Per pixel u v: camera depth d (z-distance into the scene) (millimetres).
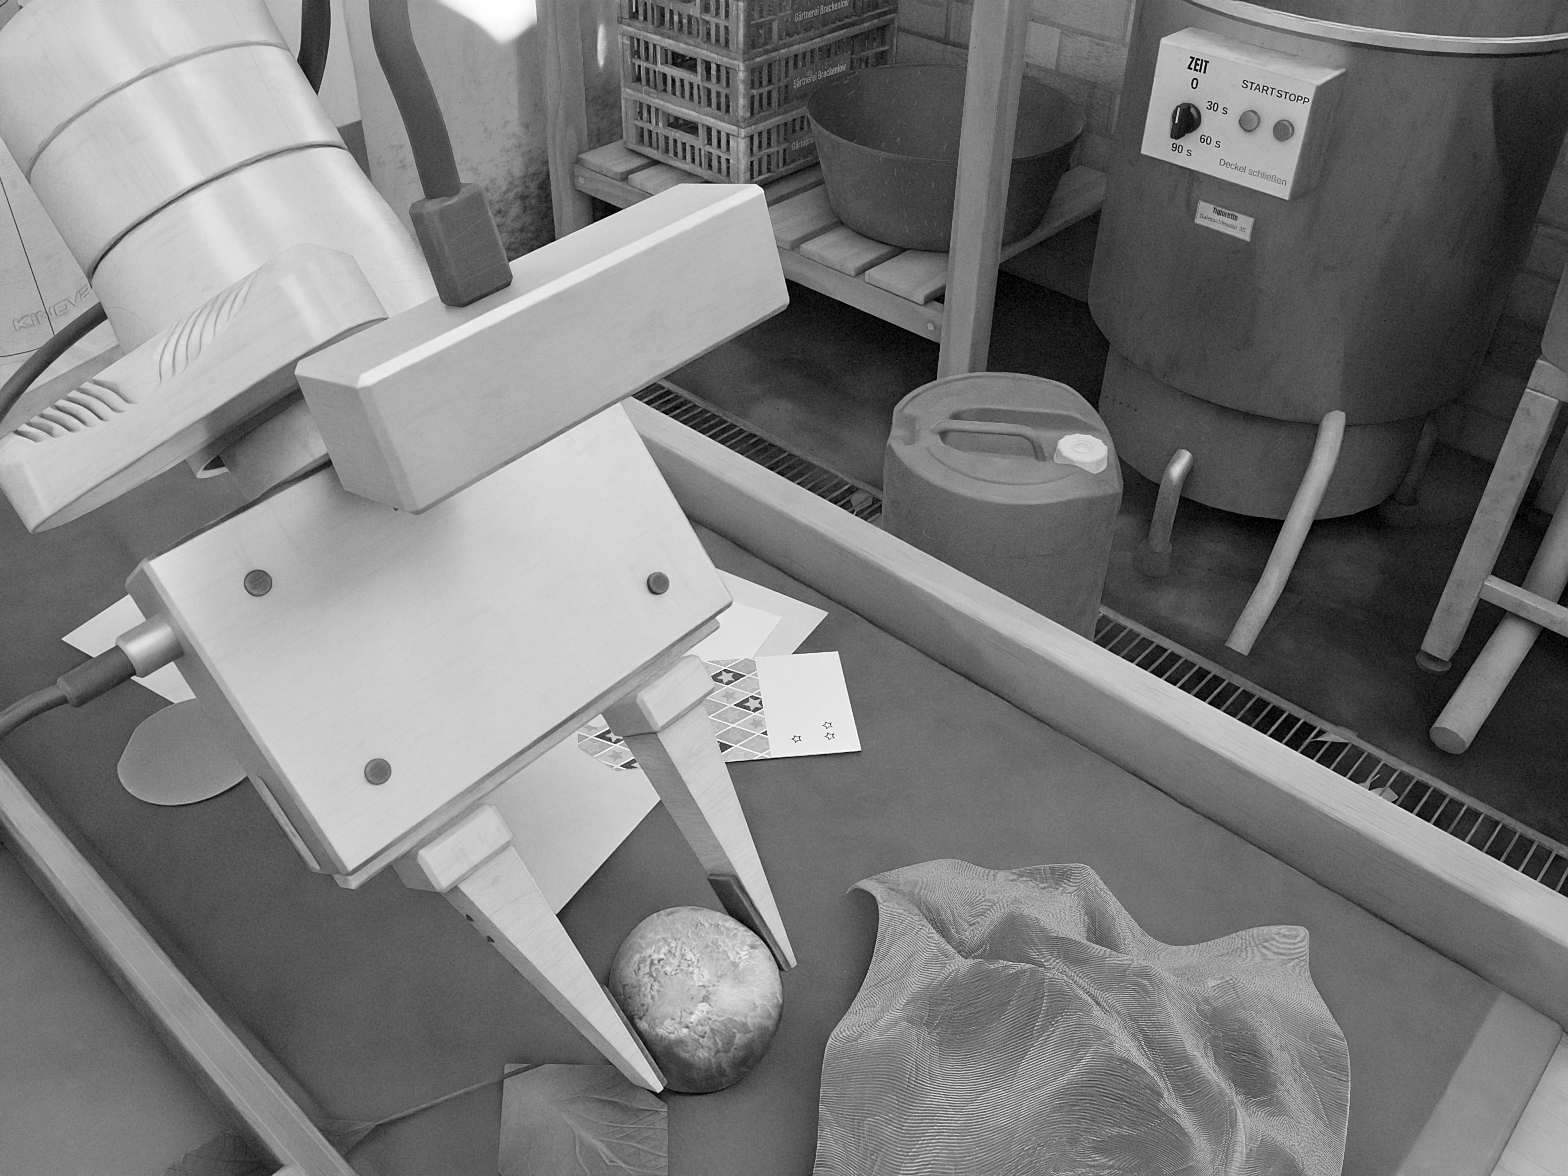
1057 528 1494
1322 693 1793
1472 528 1690
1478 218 1580
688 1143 356
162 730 467
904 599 508
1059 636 477
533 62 2496
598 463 356
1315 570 2002
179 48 294
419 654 323
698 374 2409
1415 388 1725
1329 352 1680
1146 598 1944
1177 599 1943
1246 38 1520
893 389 2381
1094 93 2425
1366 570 2005
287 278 256
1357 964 403
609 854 430
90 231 300
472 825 326
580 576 349
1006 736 476
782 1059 376
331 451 228
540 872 424
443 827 330
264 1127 327
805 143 2370
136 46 290
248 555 304
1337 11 1934
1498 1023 387
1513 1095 369
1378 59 1458
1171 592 1955
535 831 437
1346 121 1508
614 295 235
